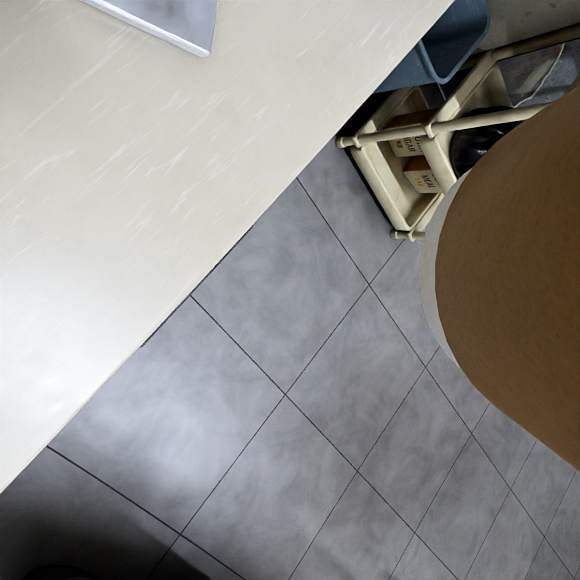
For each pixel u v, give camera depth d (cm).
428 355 168.3
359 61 39.5
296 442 139.0
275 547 139.3
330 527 150.9
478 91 124.1
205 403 120.6
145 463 113.7
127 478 111.7
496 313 5.5
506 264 5.2
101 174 29.4
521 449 210.3
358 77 39.7
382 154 139.4
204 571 126.7
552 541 233.7
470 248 6.2
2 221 26.9
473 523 195.7
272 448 134.3
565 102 5.7
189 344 116.1
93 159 29.1
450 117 113.2
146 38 30.0
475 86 116.8
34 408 29.0
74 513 106.2
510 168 5.8
